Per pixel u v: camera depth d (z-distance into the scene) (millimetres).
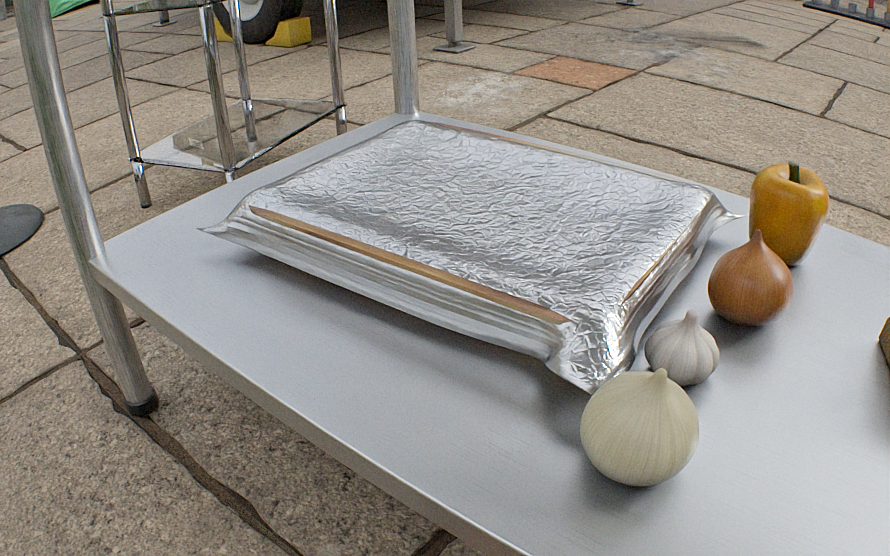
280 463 730
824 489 373
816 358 481
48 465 722
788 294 489
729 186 1283
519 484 405
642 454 364
